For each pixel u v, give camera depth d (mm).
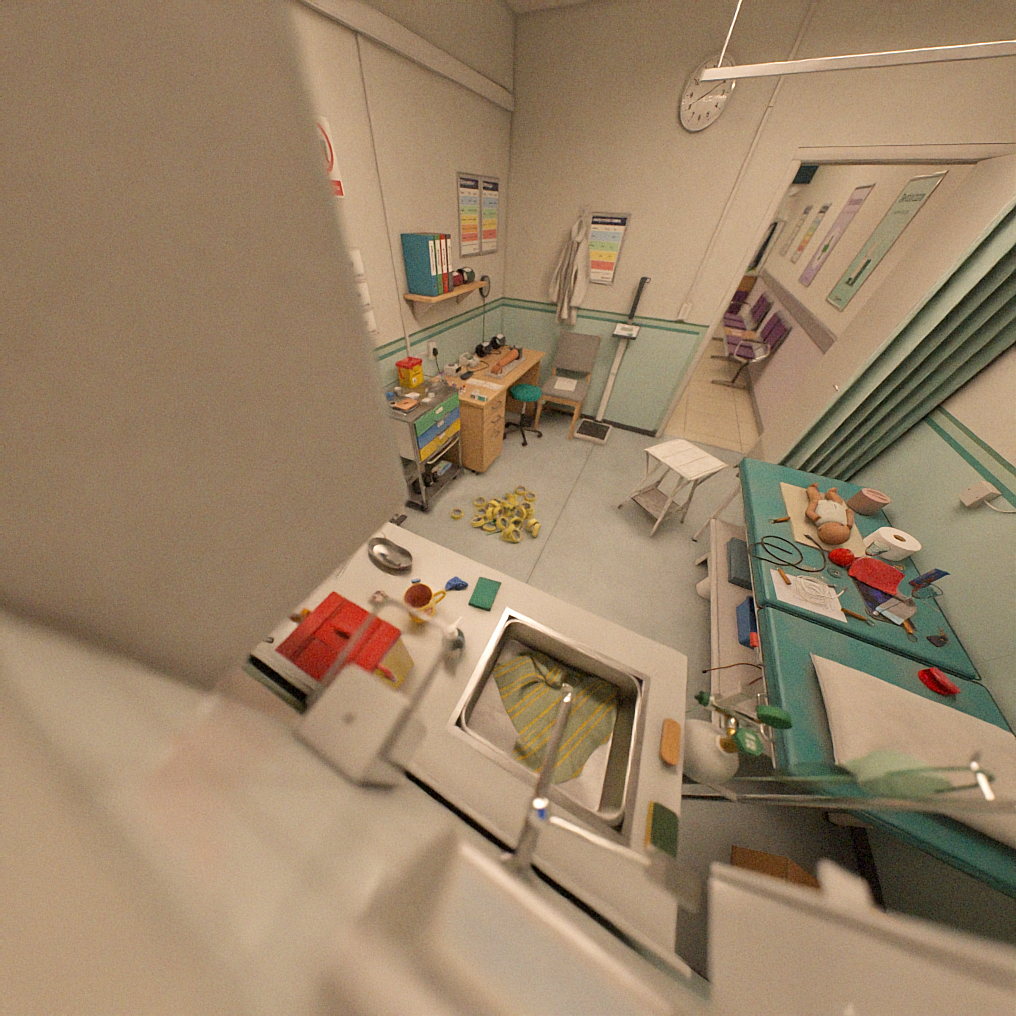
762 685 1389
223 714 235
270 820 139
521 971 147
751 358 4104
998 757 800
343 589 984
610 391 3236
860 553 1393
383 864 174
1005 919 845
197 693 241
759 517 1555
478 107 2020
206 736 178
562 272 2742
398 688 780
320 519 330
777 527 1509
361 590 983
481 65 1924
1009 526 1146
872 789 511
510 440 3283
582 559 2195
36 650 142
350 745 310
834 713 898
